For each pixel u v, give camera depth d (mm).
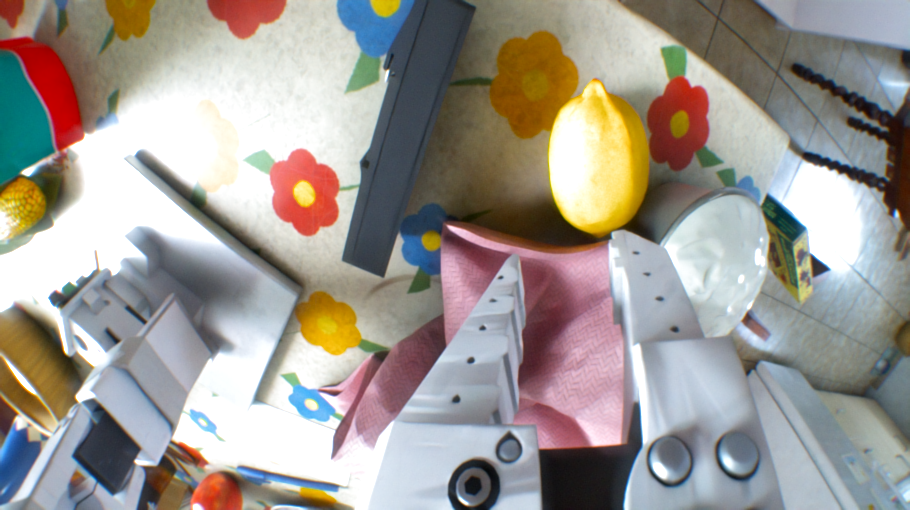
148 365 147
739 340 1285
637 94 168
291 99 172
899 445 1147
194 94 167
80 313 148
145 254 188
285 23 153
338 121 178
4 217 143
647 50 156
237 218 205
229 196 198
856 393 1705
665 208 163
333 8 151
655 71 161
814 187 921
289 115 176
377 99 173
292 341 253
